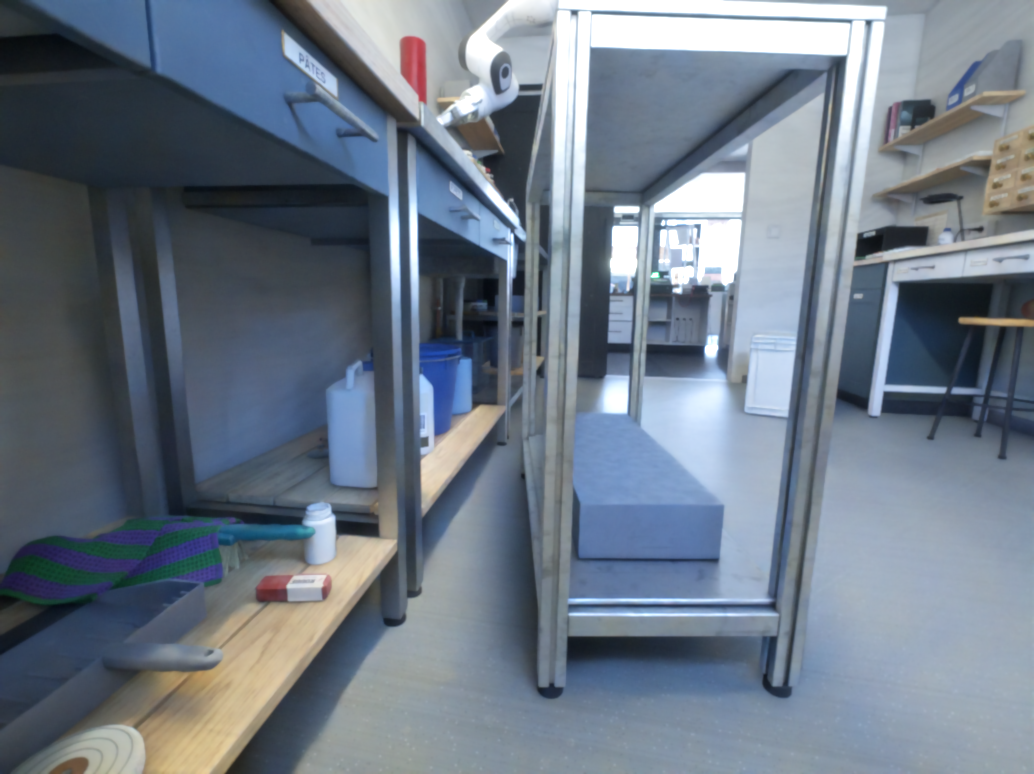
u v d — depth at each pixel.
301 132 0.505
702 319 6.178
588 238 3.611
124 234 0.836
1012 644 0.842
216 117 0.461
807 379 0.637
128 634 0.517
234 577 0.707
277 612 0.630
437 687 0.725
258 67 0.437
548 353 0.620
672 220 9.463
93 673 0.475
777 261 3.498
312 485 1.061
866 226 3.380
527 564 1.071
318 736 0.640
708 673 0.763
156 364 0.939
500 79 1.406
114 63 0.331
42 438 0.787
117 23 0.307
